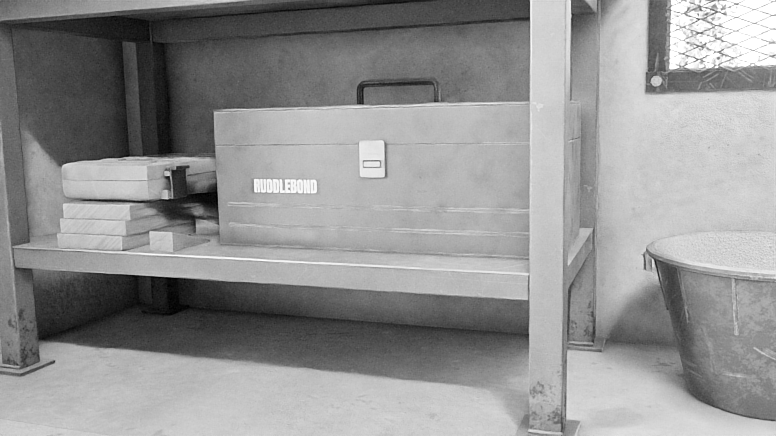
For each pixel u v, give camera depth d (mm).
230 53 1476
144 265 1089
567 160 883
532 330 900
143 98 1493
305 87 1431
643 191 1246
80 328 1442
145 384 1130
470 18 1252
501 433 931
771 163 1175
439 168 1001
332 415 998
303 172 1071
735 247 1150
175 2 1012
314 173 1065
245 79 1472
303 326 1423
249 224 1111
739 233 1152
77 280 1460
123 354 1277
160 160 1192
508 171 970
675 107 1212
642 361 1185
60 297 1420
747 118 1178
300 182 1074
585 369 1154
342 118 1040
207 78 1501
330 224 1067
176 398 1071
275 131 1078
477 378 1125
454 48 1323
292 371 1174
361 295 1447
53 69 1389
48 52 1377
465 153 986
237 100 1484
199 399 1065
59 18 1104
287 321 1460
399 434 935
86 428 973
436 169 1003
